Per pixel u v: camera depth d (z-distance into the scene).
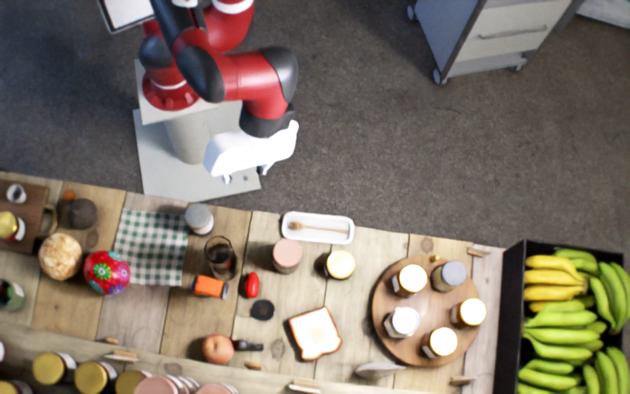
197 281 1.368
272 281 1.535
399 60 2.509
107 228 1.532
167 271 1.513
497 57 2.433
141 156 2.249
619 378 1.308
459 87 2.497
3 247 1.459
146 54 1.434
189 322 1.479
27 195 1.507
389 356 1.502
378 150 2.366
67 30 2.411
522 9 1.992
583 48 2.649
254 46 2.462
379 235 1.601
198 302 1.498
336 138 2.364
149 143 2.269
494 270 1.602
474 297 1.529
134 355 1.147
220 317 1.492
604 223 2.369
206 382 1.162
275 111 1.073
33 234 1.478
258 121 1.084
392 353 1.467
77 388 1.126
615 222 2.376
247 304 1.509
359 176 2.323
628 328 2.233
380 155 2.360
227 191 2.239
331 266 1.494
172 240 1.540
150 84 1.763
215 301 1.503
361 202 2.291
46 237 1.489
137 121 2.293
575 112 2.525
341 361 1.487
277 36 2.489
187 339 1.465
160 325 1.469
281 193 2.271
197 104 1.767
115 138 2.274
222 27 1.428
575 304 1.340
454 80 2.506
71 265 1.412
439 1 2.223
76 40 2.398
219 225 1.567
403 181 2.335
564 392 1.355
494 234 2.303
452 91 2.487
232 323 1.492
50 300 1.455
